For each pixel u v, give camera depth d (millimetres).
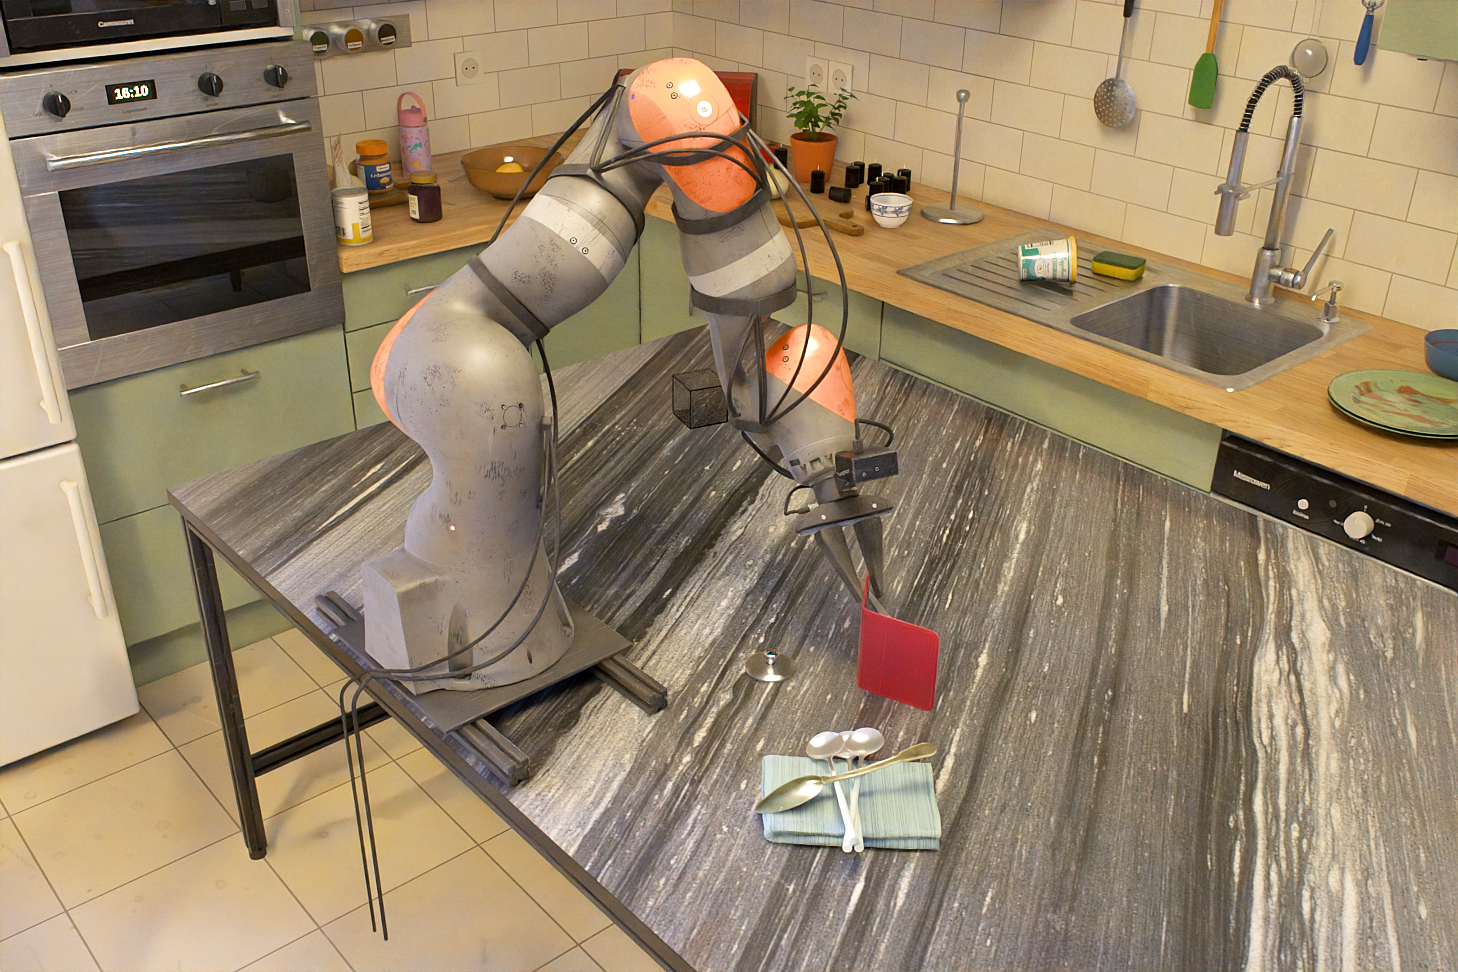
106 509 2807
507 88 3720
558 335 3413
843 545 1786
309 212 2837
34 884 2539
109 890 2528
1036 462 2379
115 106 2513
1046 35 3056
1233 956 1398
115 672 2852
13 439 2543
